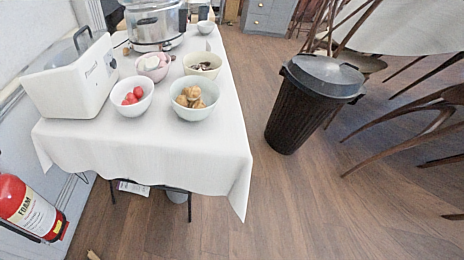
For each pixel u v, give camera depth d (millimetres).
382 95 1233
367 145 971
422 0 646
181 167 388
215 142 330
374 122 831
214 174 362
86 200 1167
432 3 623
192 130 360
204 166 355
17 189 481
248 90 1581
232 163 325
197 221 951
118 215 1062
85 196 1149
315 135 1116
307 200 861
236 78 1740
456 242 645
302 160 1021
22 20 550
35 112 695
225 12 2912
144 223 1003
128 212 1063
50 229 642
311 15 2680
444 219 691
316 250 703
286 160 1051
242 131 334
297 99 785
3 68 514
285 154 1065
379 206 747
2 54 500
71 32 833
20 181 510
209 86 365
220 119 365
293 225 808
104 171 489
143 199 1097
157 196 1092
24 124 645
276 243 784
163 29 538
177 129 369
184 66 422
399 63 1460
